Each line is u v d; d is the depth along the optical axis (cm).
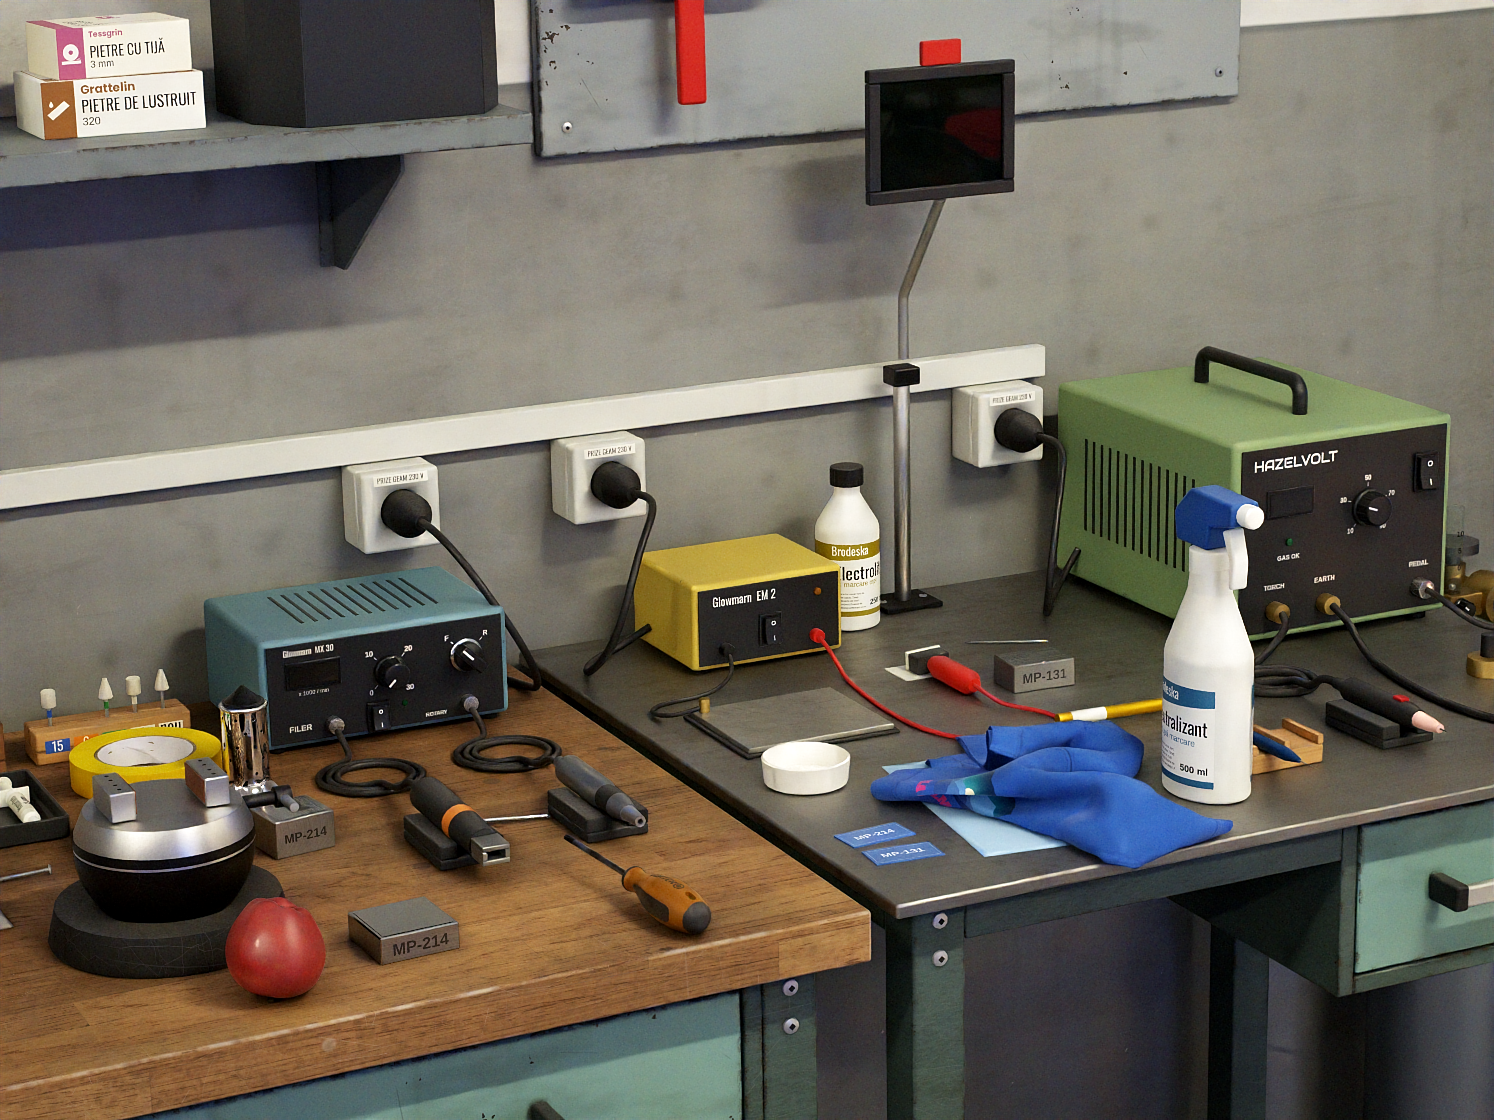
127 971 226.6
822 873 254.9
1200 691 254.4
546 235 293.1
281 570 289.2
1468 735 272.0
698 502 306.2
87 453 278.9
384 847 250.9
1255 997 338.4
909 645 299.3
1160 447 300.3
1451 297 340.1
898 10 301.8
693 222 299.3
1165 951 343.3
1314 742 265.9
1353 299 334.5
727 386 302.8
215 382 282.5
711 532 307.6
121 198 275.1
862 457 313.0
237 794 234.0
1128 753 261.7
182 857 227.1
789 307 305.7
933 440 316.1
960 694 285.0
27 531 278.2
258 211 280.7
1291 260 330.0
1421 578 301.4
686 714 278.3
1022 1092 339.2
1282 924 267.8
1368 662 291.9
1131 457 305.0
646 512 304.0
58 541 279.6
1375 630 301.3
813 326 307.3
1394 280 336.3
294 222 282.3
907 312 304.2
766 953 233.3
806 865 257.3
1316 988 353.7
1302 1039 354.4
